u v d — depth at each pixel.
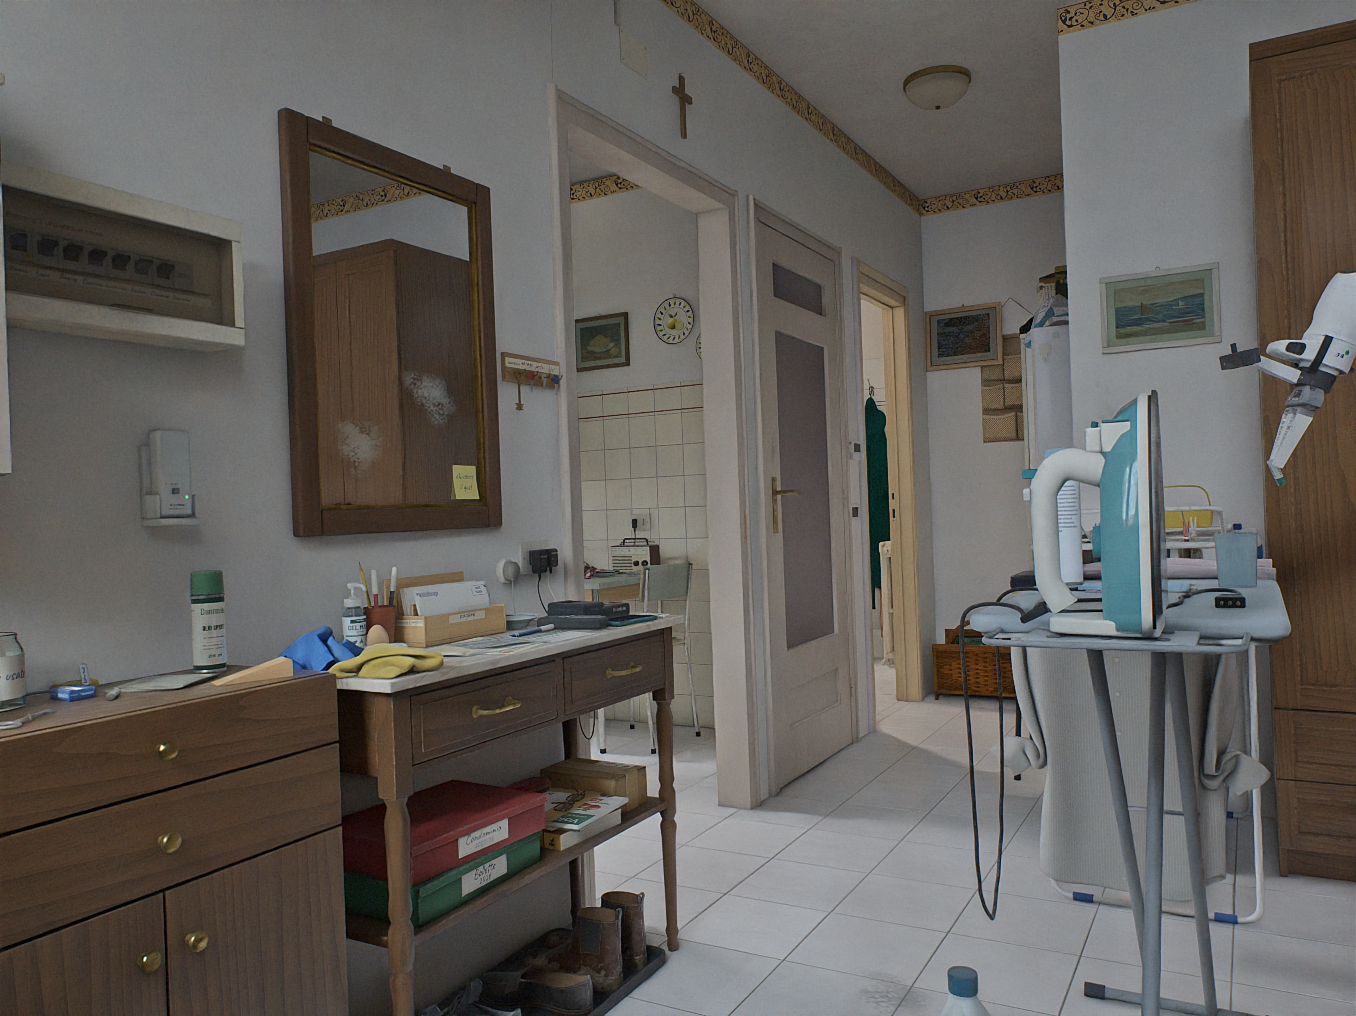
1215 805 2.323
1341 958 2.243
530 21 2.569
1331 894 2.595
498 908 2.349
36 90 1.503
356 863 1.785
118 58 1.616
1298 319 2.672
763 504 3.657
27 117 1.491
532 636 2.111
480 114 2.386
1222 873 2.315
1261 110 2.701
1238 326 3.243
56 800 1.208
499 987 2.160
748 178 3.683
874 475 6.616
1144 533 1.156
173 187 1.692
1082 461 1.215
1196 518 3.092
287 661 1.550
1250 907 2.534
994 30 3.648
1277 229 2.688
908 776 3.856
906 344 5.290
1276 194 2.688
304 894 1.516
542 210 2.587
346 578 1.987
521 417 2.484
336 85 2.006
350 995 1.962
